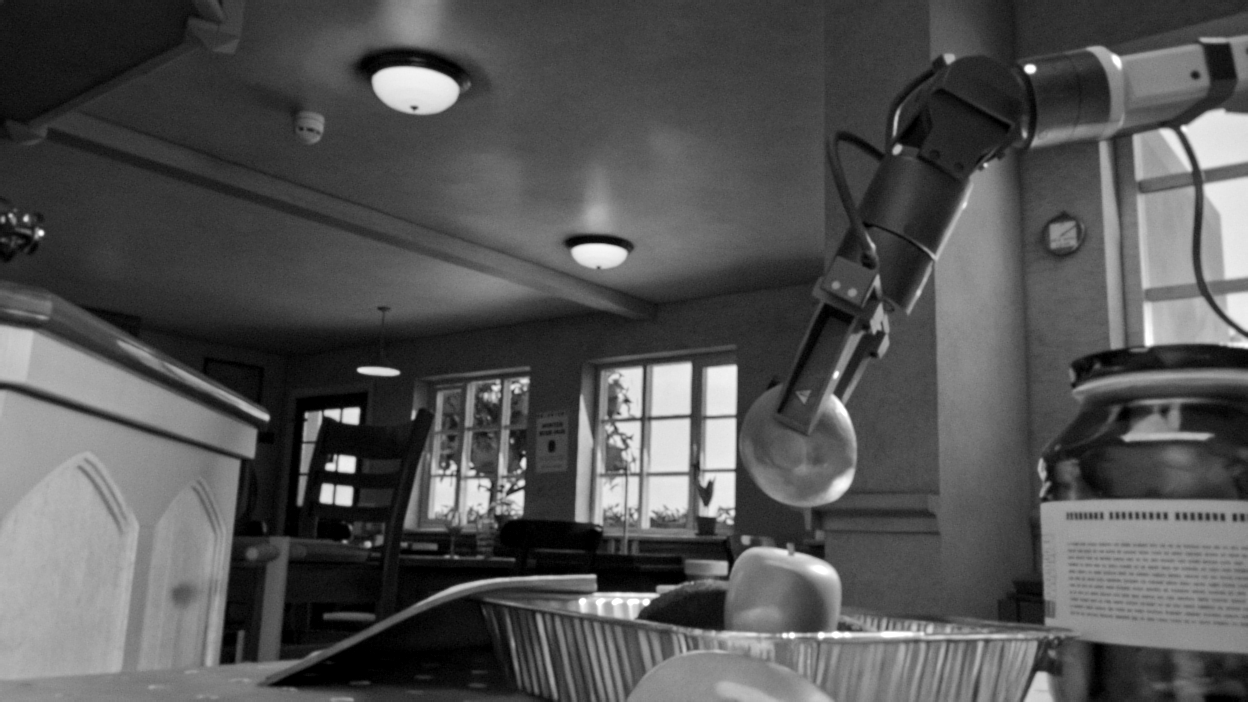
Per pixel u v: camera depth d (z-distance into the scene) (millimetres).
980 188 2509
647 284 6470
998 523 2396
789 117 3920
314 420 9469
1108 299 2559
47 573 1381
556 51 3466
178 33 2397
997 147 639
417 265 6227
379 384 8648
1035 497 2584
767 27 3256
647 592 6507
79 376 1343
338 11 3257
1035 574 2075
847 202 599
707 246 5616
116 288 7115
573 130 4119
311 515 2892
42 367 1239
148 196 5130
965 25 2533
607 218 5203
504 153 4389
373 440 2936
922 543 2155
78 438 1411
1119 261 2679
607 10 3189
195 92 3896
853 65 2456
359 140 4306
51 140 4154
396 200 5049
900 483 2207
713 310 6674
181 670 684
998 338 2511
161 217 5465
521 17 3251
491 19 3270
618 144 4244
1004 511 2434
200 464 1957
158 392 1638
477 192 4890
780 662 451
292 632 2818
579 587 735
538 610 575
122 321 7931
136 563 1653
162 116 4133
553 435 7343
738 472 6351
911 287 638
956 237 2357
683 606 579
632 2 3137
